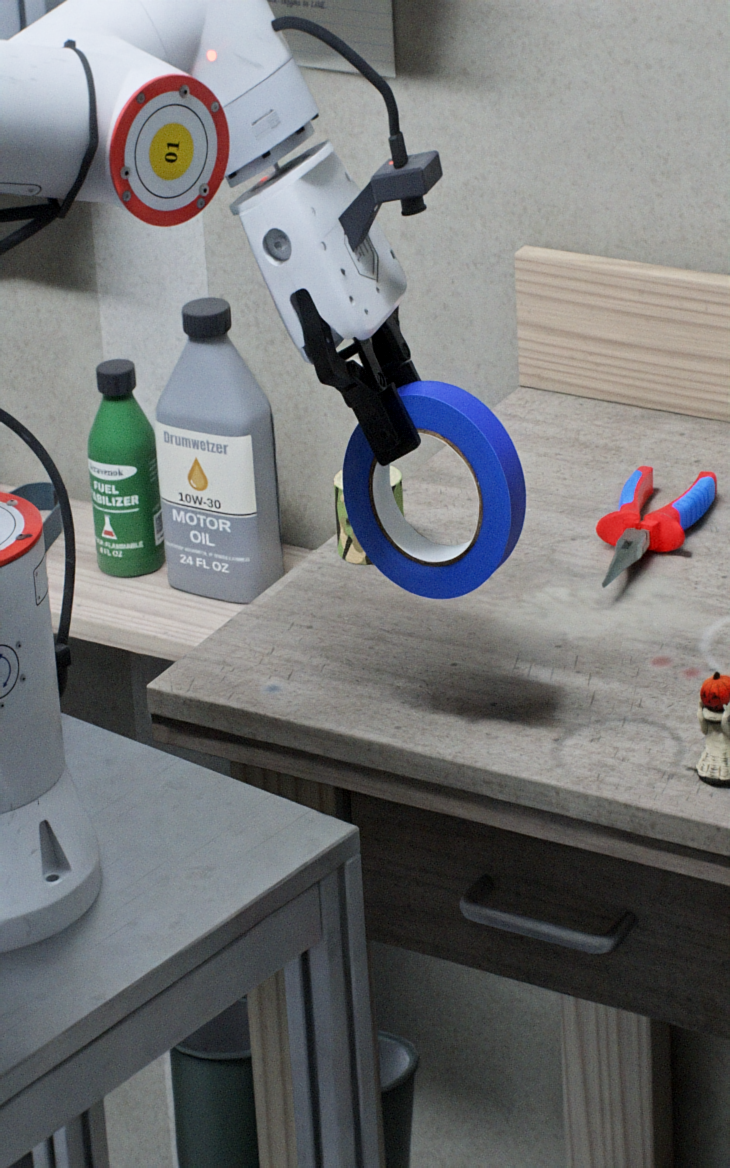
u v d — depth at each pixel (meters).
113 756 2.222
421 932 2.297
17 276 2.982
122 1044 1.978
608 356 2.651
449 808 2.184
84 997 1.964
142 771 2.201
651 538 2.403
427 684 2.262
